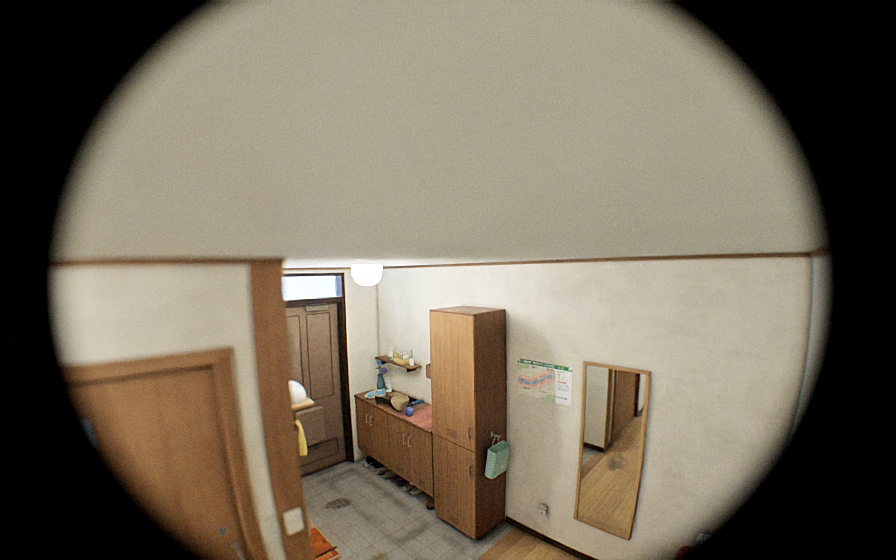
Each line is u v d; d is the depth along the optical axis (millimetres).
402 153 192
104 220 336
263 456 1284
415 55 100
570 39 91
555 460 2458
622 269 2079
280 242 706
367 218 423
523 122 152
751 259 1580
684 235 693
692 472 1781
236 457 1203
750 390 1586
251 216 380
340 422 3877
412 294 3593
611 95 124
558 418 2436
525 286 2594
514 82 117
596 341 2219
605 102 130
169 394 1103
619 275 2095
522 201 337
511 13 81
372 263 2410
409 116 145
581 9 77
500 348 2693
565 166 221
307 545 1384
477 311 2598
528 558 2336
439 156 199
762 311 1550
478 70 109
